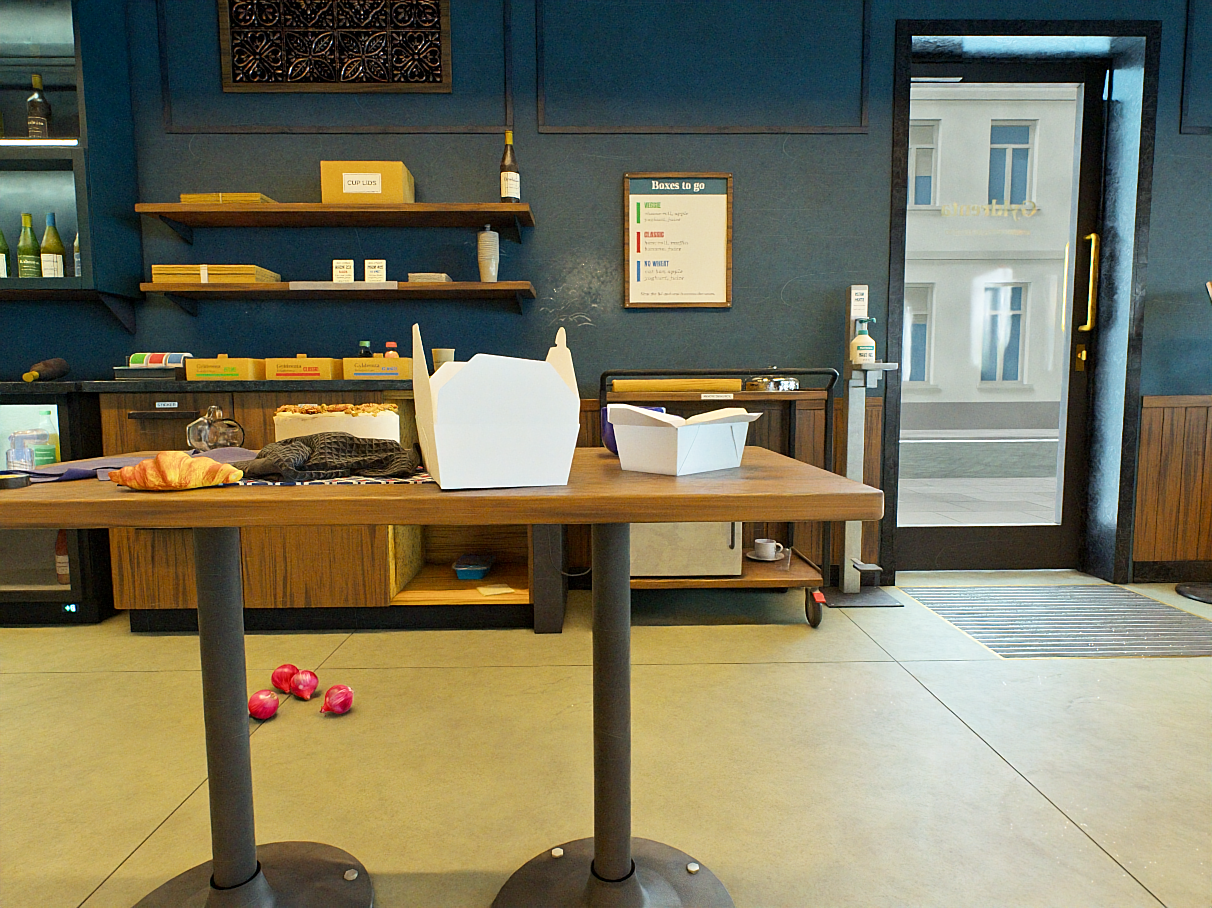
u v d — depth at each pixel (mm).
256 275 2592
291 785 1498
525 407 768
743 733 1711
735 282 2842
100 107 2552
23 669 2134
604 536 1019
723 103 2778
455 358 2849
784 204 2818
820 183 2813
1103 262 3022
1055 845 1287
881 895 1163
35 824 1369
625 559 1031
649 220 2804
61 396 2410
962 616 2570
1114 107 2951
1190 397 2912
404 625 2474
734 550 2442
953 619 2537
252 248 2795
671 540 2434
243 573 2377
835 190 2817
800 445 2904
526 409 770
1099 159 3025
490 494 747
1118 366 2940
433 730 1736
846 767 1555
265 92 2732
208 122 2748
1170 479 2946
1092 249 2997
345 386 2306
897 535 3158
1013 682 1995
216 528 1010
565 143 2781
